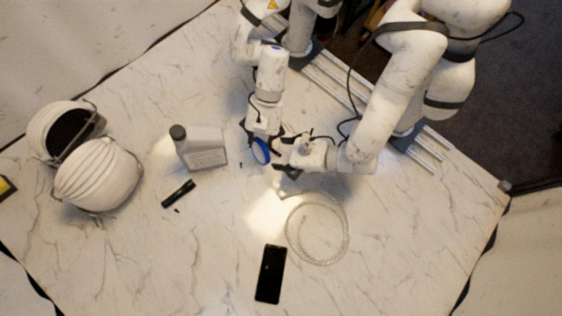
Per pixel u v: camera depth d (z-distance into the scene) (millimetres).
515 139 2130
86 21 873
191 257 878
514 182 2000
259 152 1024
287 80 1146
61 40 857
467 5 549
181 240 893
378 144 666
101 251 859
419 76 596
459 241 984
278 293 859
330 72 1161
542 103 2280
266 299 850
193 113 1052
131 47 1058
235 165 998
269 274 876
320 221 959
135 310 814
